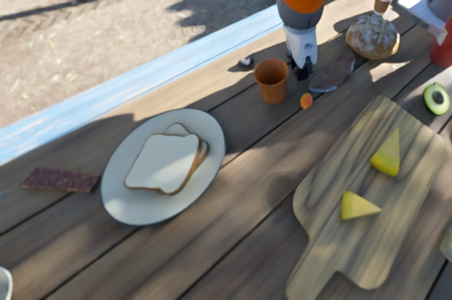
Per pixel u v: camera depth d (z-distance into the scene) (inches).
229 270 15.88
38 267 15.19
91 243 16.16
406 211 18.44
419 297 15.82
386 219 17.98
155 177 18.04
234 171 19.86
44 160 19.17
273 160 20.70
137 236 16.60
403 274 16.51
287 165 20.53
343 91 26.06
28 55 59.23
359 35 28.13
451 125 24.47
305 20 19.80
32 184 17.71
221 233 17.11
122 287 14.94
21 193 17.62
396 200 18.88
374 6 34.97
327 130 22.94
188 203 17.52
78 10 71.08
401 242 17.13
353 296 15.58
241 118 22.98
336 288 15.76
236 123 22.61
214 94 24.43
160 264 15.77
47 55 59.73
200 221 17.46
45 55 59.68
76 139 20.42
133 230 16.82
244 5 79.53
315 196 18.57
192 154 19.21
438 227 18.52
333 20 33.85
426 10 35.97
